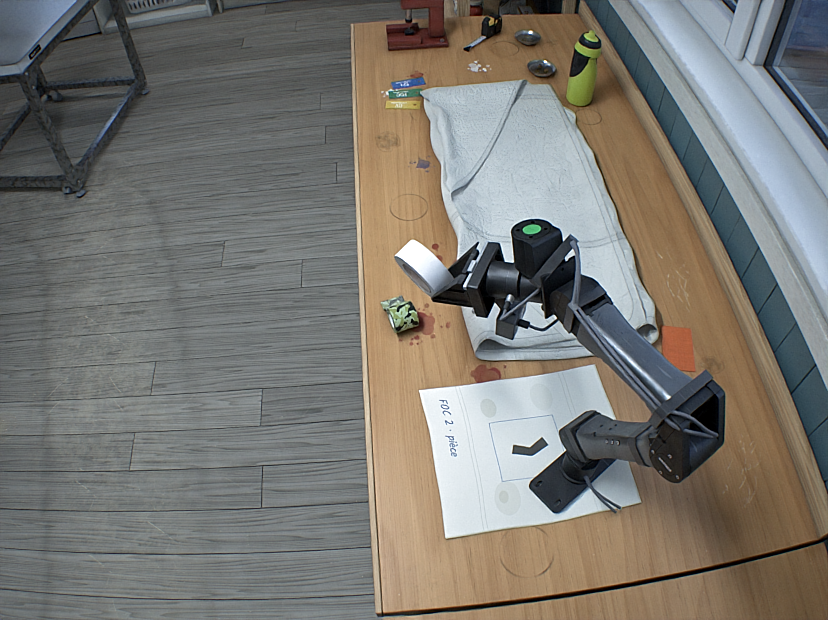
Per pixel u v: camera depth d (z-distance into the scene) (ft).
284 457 6.572
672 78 4.957
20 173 9.761
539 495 3.542
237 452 6.615
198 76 11.162
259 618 5.539
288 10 12.600
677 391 2.432
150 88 11.033
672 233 4.806
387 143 5.557
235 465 6.523
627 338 2.633
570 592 3.232
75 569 5.781
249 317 7.711
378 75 6.243
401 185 5.213
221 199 9.030
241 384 7.133
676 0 4.965
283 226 8.638
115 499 6.278
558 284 2.918
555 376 4.059
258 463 6.534
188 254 8.394
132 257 8.408
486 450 3.771
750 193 4.005
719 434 2.496
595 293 2.762
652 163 5.320
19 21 8.012
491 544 3.419
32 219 9.016
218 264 8.261
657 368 2.524
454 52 6.479
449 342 4.259
